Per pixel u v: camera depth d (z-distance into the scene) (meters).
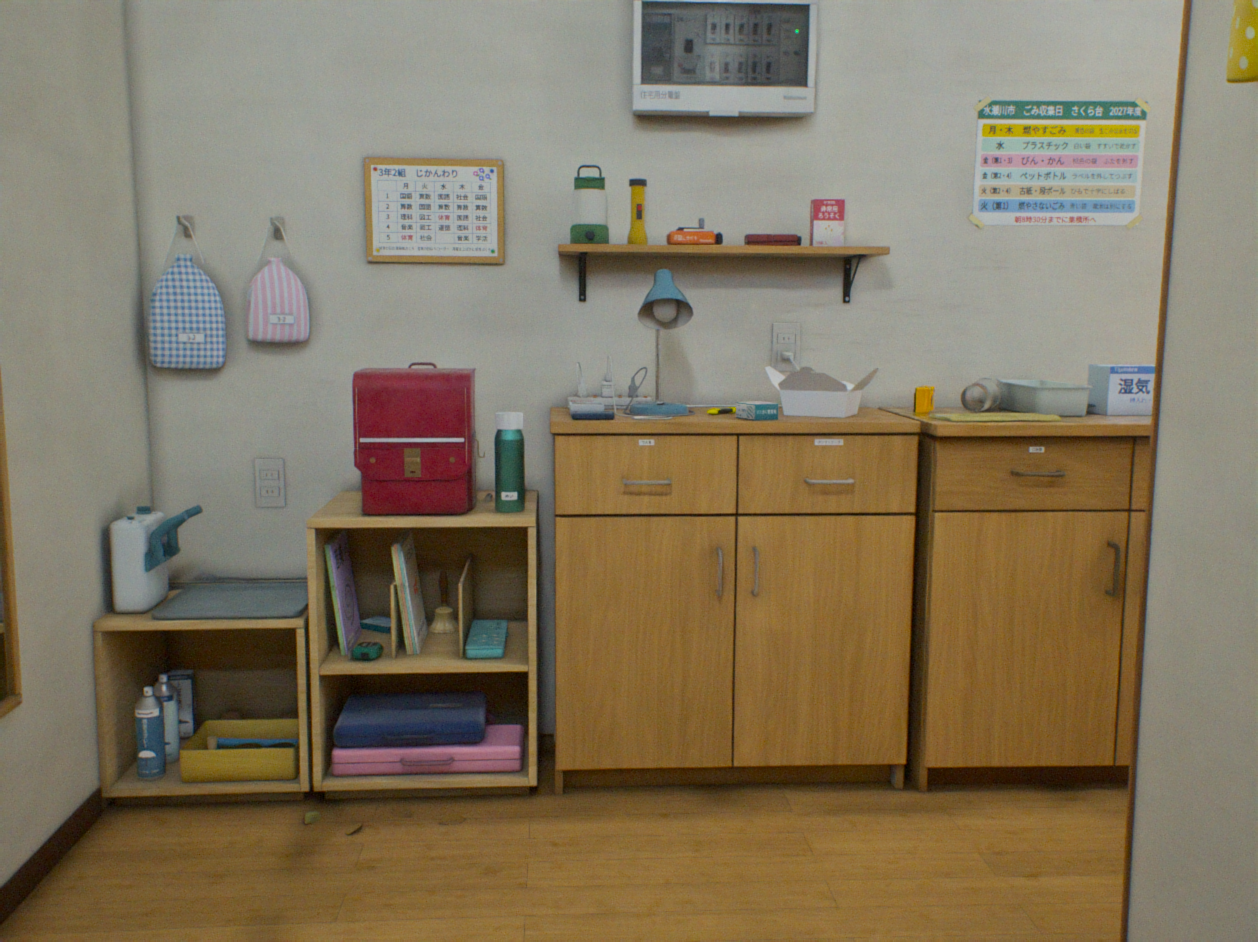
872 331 3.072
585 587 2.678
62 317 2.468
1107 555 2.726
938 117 3.008
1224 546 1.268
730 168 2.990
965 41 2.986
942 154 3.021
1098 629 2.750
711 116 2.970
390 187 2.927
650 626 2.700
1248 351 1.225
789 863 2.432
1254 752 1.219
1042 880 2.375
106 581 2.700
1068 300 3.095
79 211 2.560
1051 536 2.711
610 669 2.708
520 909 2.240
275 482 3.018
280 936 2.146
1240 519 1.239
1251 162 1.222
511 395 3.033
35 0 2.364
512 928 2.172
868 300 3.060
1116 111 3.034
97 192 2.661
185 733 2.978
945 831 2.591
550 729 3.164
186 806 2.702
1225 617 1.268
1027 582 2.723
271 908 2.245
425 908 2.243
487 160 2.934
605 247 2.828
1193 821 1.335
